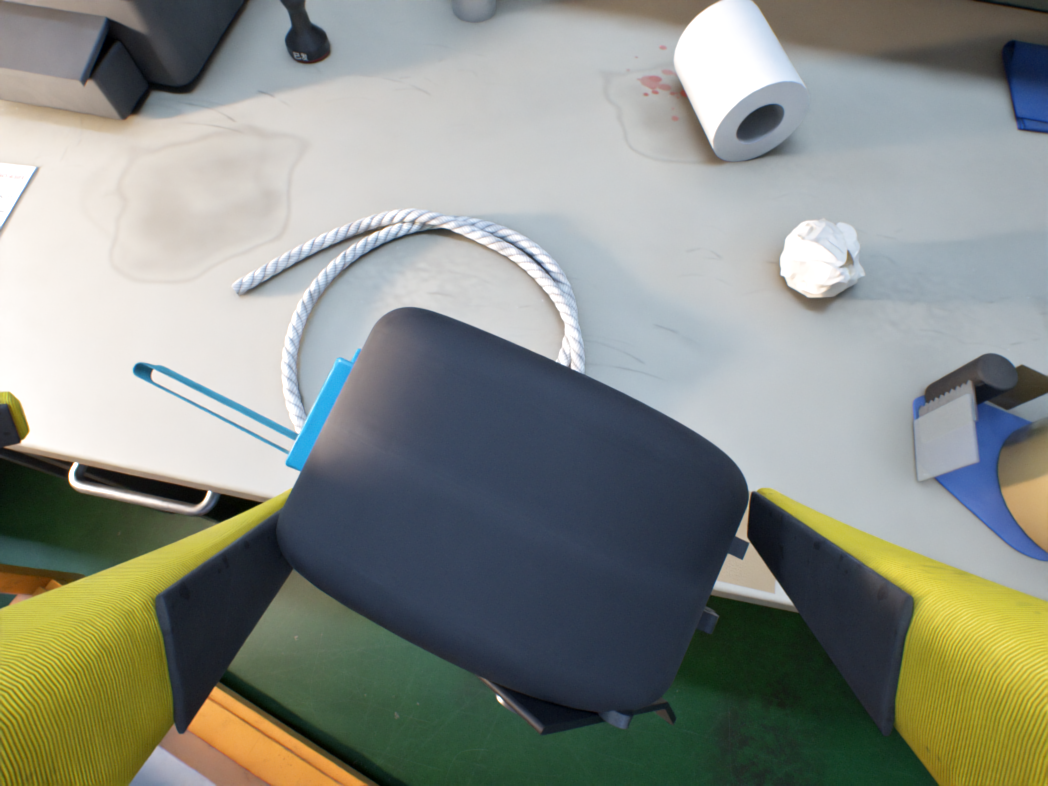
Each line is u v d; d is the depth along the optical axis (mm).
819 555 76
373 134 492
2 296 416
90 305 416
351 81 516
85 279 424
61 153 471
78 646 51
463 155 486
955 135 520
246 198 459
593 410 76
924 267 459
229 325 413
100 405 386
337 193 465
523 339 418
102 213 448
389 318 86
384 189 468
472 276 438
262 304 421
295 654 1064
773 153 501
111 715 53
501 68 531
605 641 77
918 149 511
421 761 1005
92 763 51
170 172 467
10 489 1162
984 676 50
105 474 773
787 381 413
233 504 1169
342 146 485
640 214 468
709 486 82
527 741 1023
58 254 432
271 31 539
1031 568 366
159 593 60
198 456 374
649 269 447
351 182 470
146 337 407
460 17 554
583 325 425
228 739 879
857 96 535
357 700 1038
